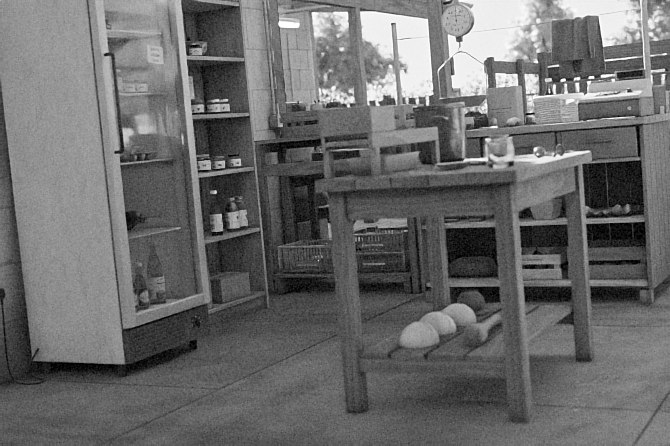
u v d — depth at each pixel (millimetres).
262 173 6250
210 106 5475
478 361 3307
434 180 3257
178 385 4151
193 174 4746
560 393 3552
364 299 5838
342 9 12547
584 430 3120
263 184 6256
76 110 4299
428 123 3982
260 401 3790
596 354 4067
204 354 4710
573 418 3251
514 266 3198
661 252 5180
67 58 4288
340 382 3973
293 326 5205
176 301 4613
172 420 3634
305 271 6217
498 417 3331
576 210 3916
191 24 5751
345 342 3509
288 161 6661
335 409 3594
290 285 6393
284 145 6485
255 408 3699
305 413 3576
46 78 4354
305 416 3538
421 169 3591
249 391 3953
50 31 4313
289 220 6514
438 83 5750
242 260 5850
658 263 5102
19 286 4596
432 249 4210
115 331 4345
